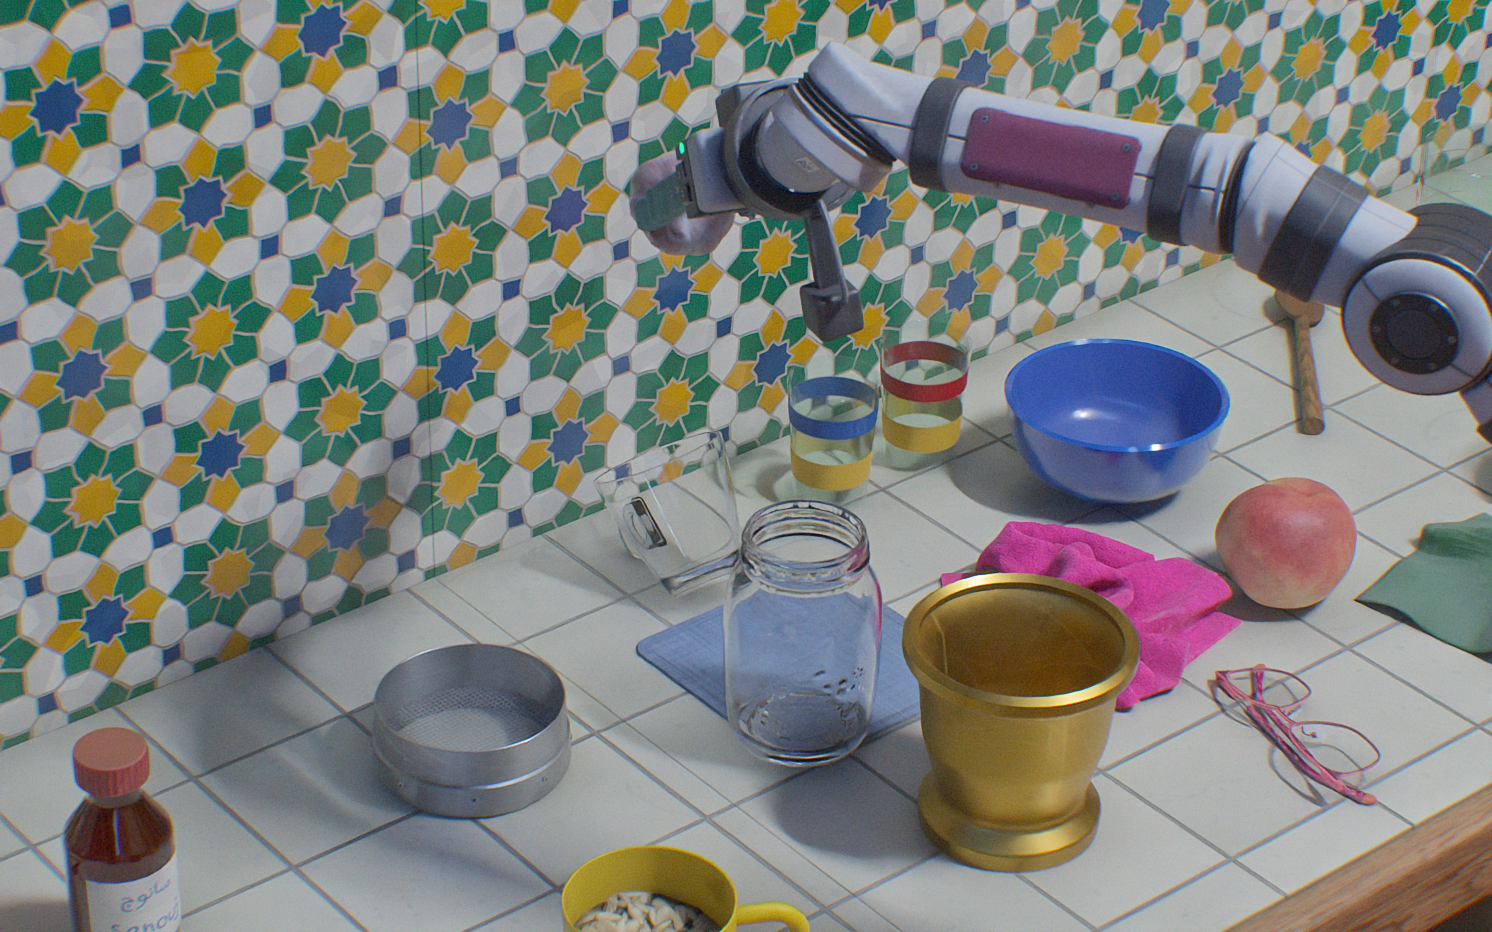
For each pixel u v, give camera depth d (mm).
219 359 1908
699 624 2044
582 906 1707
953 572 2102
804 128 1586
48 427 1853
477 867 1846
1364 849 1874
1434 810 1905
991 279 2300
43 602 1901
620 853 1709
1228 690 1995
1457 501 2182
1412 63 2499
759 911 1686
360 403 1988
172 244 1854
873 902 1827
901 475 2197
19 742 1933
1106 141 1545
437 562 2082
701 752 1939
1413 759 1945
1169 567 2069
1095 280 2371
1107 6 2258
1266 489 2047
